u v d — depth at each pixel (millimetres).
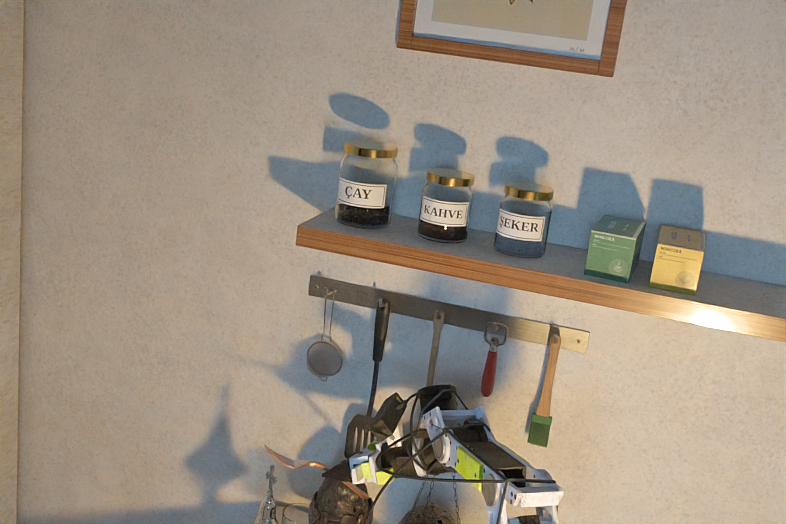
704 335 1656
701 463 1709
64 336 2055
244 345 1929
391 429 1480
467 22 1643
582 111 1629
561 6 1592
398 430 1525
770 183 1568
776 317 1418
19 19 1867
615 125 1619
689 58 1560
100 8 1850
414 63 1695
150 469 2069
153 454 2058
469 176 1603
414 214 1760
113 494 2114
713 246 1617
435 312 1726
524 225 1554
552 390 1760
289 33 1750
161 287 1955
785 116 1538
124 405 2050
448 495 1872
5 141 1898
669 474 1731
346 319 1849
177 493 2063
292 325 1887
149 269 1954
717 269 1624
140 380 2023
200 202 1884
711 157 1585
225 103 1819
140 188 1916
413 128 1723
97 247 1978
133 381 2029
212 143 1847
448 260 1547
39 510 2188
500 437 1812
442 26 1657
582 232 1677
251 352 1928
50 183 1976
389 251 1574
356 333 1850
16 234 1986
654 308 1468
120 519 2125
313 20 1731
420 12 1663
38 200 1994
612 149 1629
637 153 1619
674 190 1615
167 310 1964
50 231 2003
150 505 2091
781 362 1628
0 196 1915
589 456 1768
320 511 1749
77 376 2069
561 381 1751
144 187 1913
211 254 1903
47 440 2134
